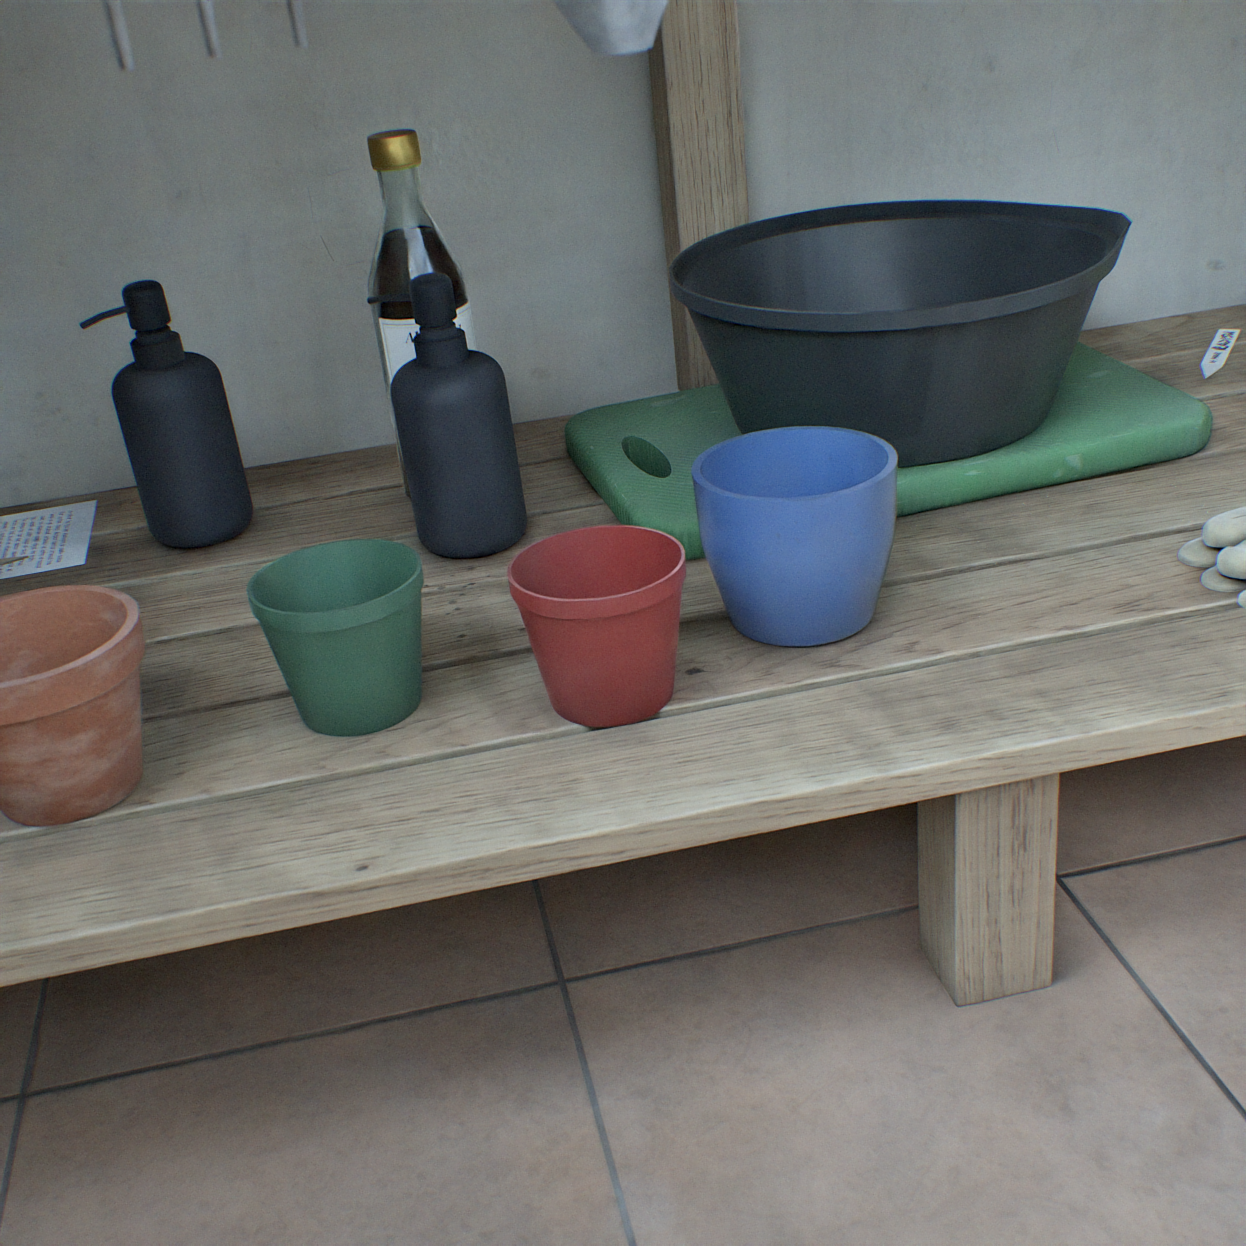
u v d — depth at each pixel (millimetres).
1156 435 997
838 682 809
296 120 1123
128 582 1018
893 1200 716
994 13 1186
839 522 788
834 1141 751
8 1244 748
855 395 940
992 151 1235
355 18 1100
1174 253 1306
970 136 1226
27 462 1196
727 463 866
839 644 837
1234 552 836
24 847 741
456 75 1130
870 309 1150
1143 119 1248
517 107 1149
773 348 942
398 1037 851
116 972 929
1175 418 1005
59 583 1025
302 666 779
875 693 787
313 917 693
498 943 915
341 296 1186
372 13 1101
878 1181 727
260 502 1120
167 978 918
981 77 1207
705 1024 835
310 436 1231
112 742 746
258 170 1133
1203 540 883
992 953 812
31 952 673
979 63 1201
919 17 1177
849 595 817
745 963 876
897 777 722
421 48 1117
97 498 1164
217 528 1042
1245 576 833
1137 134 1252
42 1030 888
